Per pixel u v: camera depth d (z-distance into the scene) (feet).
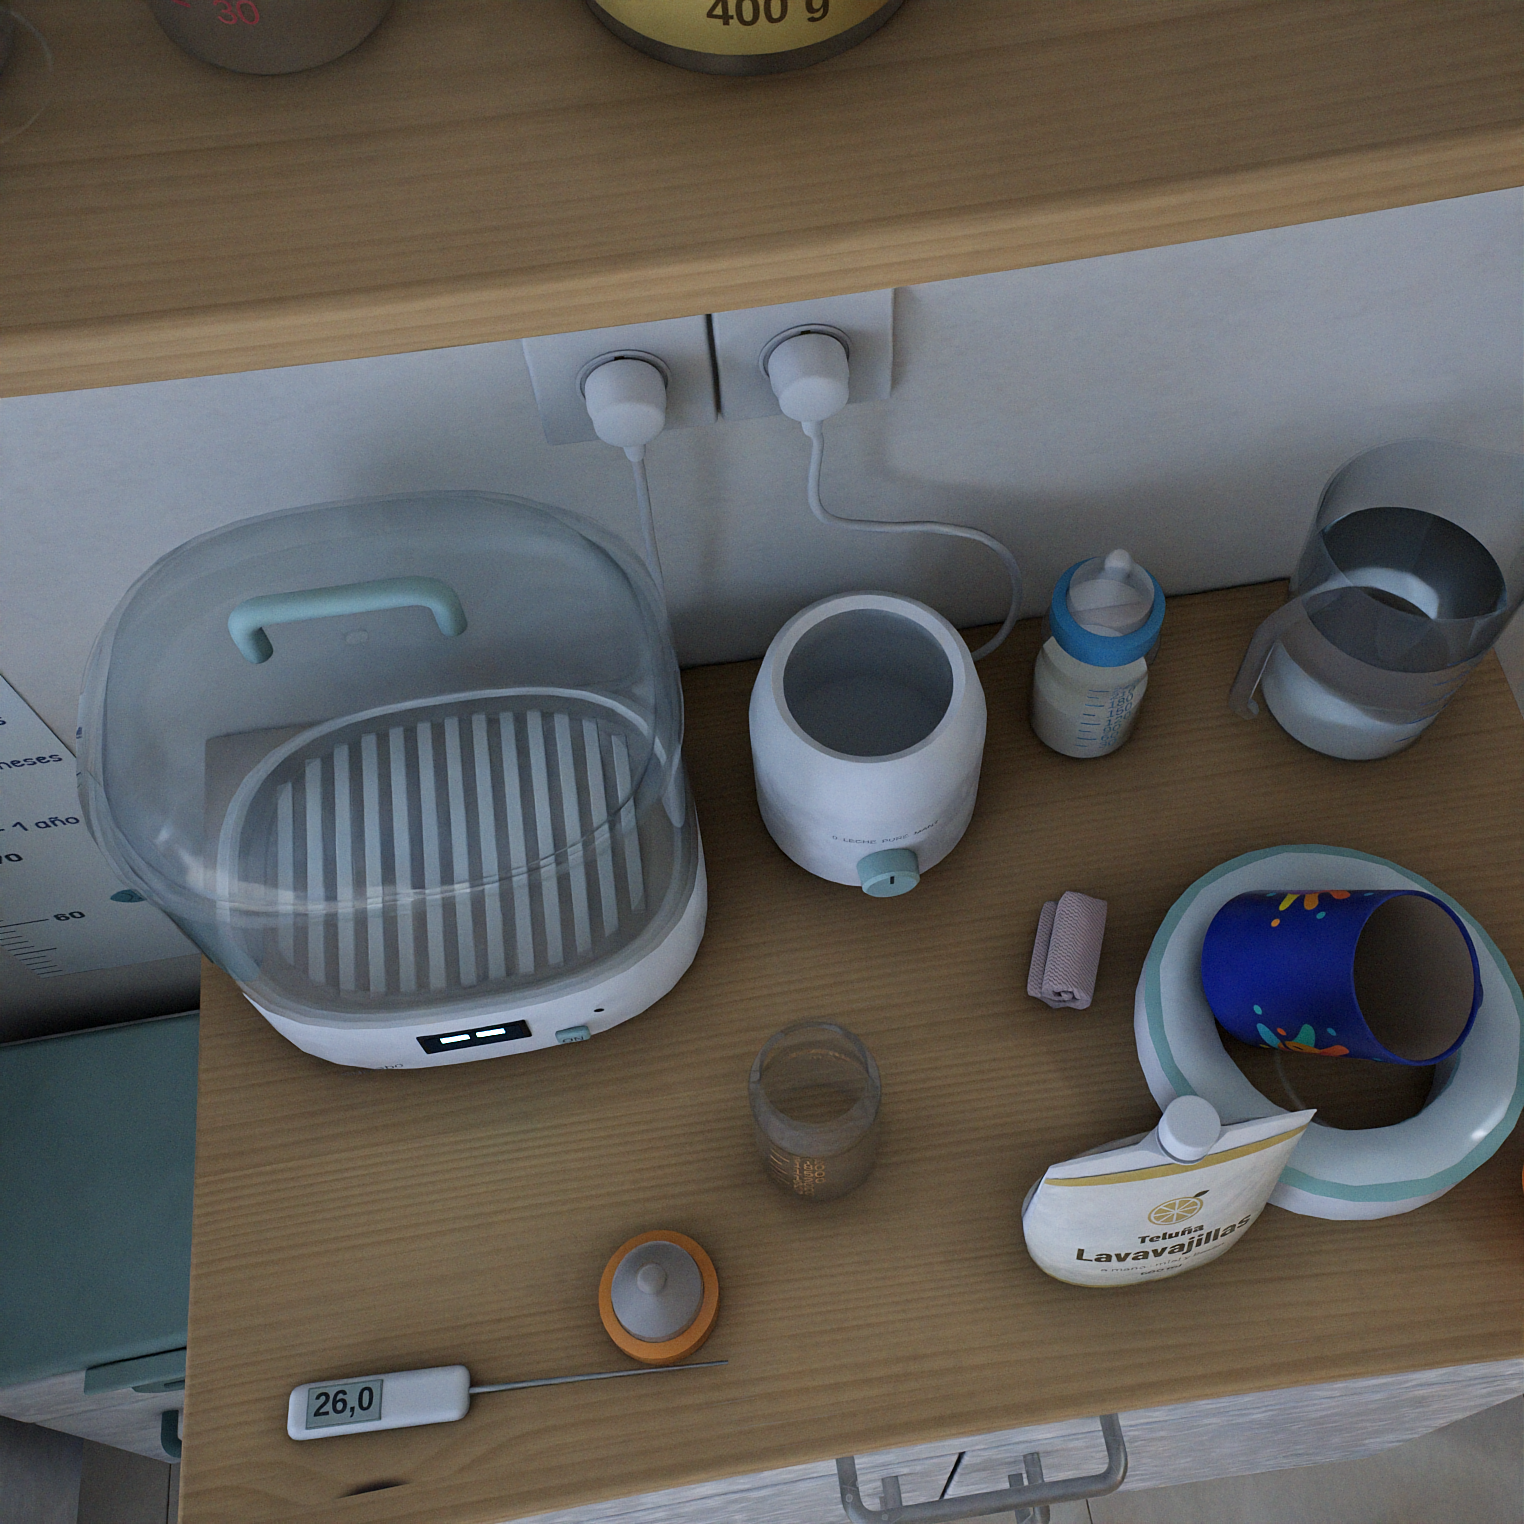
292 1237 2.988
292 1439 2.844
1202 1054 2.925
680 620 3.347
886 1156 3.014
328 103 1.577
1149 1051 2.995
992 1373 2.849
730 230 1.497
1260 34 1.580
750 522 3.094
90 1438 4.749
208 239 1.506
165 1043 4.384
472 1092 3.092
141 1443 4.948
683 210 1.509
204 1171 3.046
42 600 2.997
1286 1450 4.300
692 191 1.519
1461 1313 2.878
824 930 3.212
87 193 1.532
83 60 1.606
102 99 1.583
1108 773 3.348
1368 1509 5.201
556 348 2.587
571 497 2.952
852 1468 3.048
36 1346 4.067
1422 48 1.563
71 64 1.603
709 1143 3.034
